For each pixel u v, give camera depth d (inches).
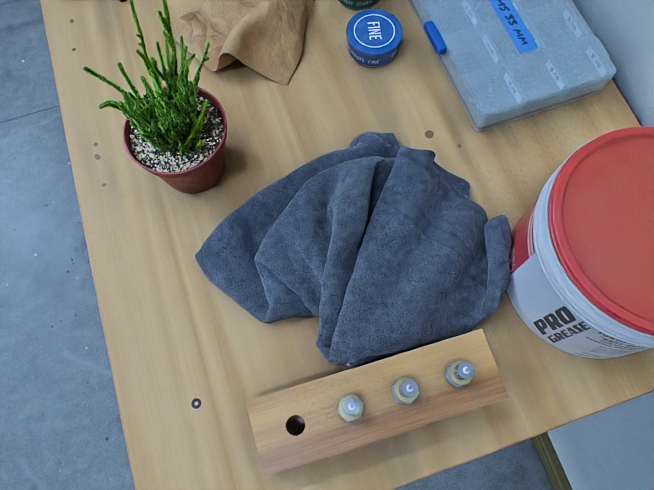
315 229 20.90
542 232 17.51
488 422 20.05
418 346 21.03
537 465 52.19
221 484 19.40
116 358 20.95
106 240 22.62
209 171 21.59
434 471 19.52
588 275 16.26
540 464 52.22
